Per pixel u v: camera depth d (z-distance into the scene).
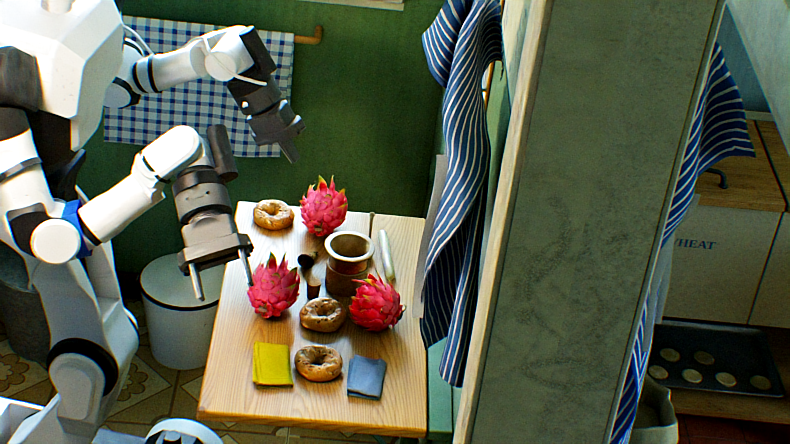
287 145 2.842
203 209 2.319
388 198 3.756
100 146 3.680
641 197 1.947
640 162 1.915
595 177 1.930
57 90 2.369
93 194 3.764
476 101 2.069
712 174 3.285
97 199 2.371
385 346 2.644
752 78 3.538
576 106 1.868
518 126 1.902
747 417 3.611
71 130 2.477
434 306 2.359
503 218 1.978
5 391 3.598
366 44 3.500
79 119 2.471
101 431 3.274
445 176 2.128
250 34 2.717
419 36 3.485
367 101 3.591
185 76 2.794
